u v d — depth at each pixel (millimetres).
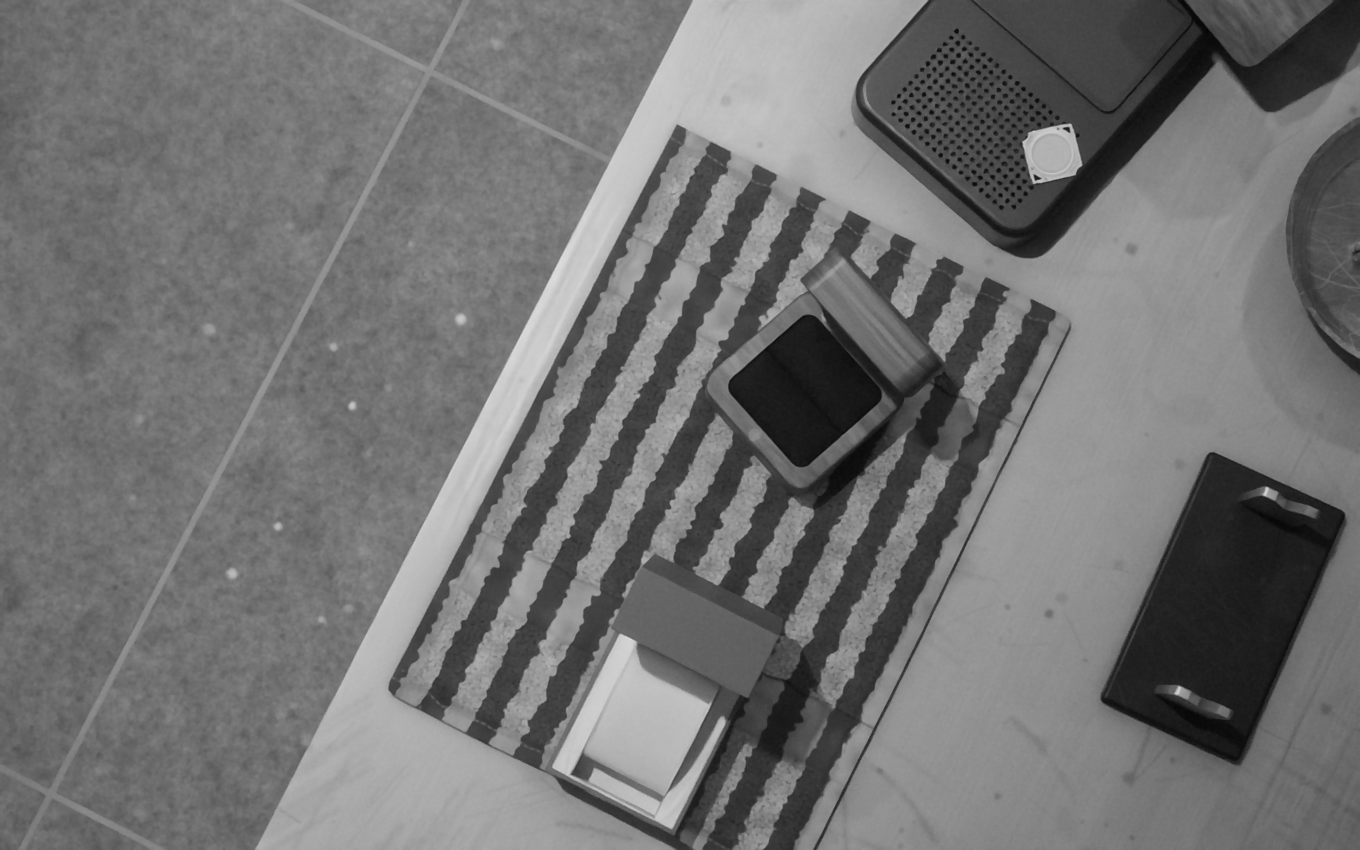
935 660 1045
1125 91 1038
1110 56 1042
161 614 1904
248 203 1936
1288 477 1052
